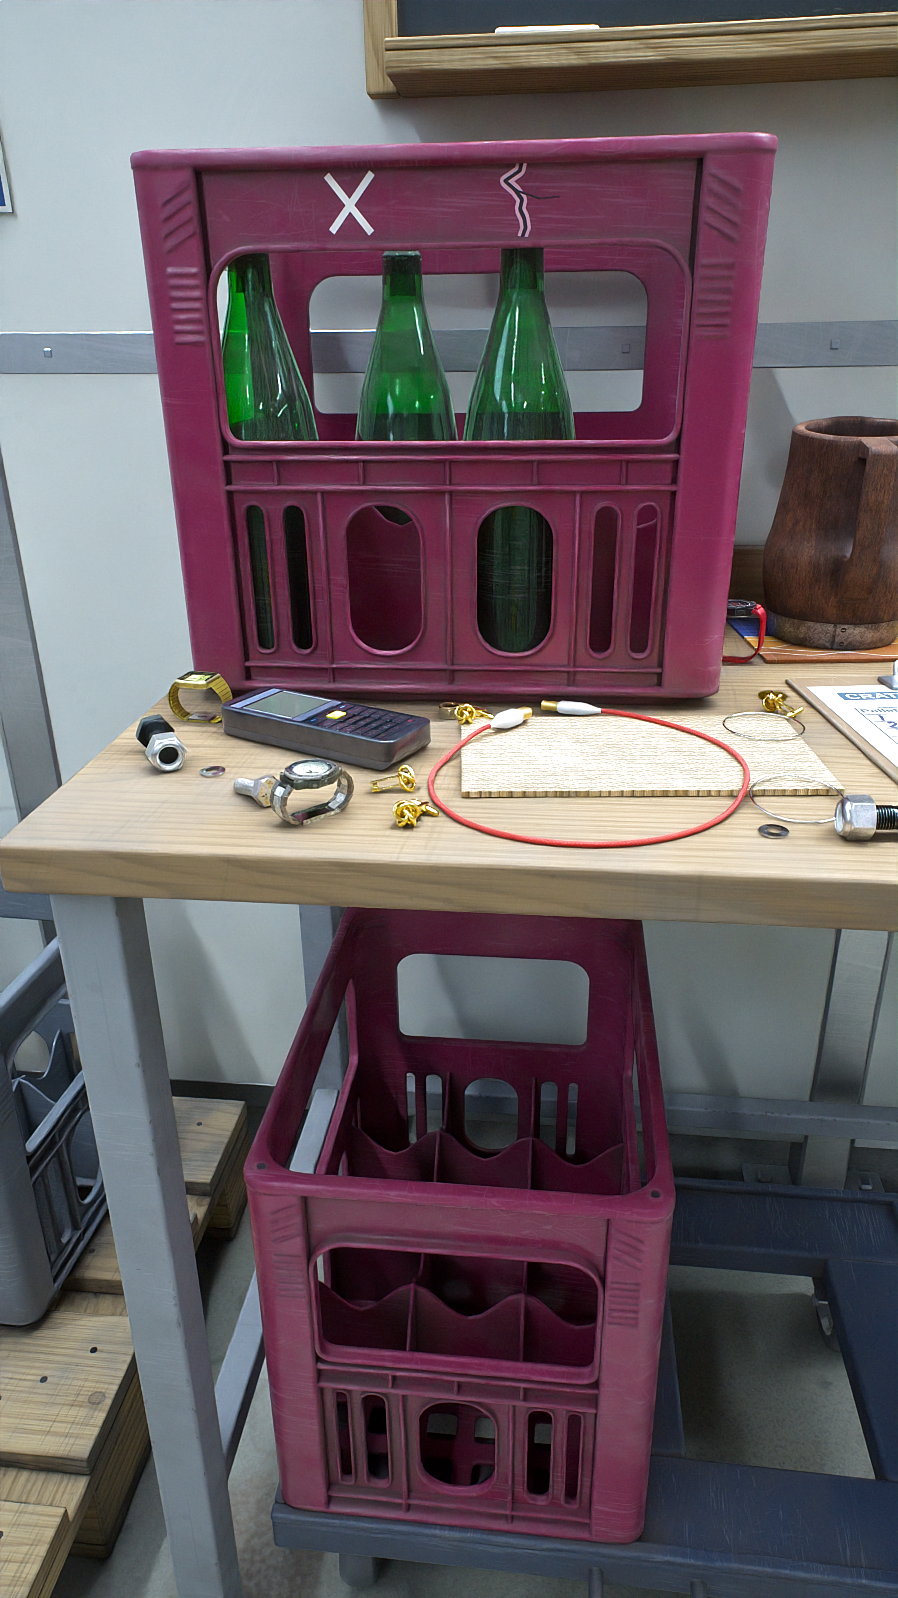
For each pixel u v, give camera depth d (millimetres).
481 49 823
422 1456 894
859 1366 984
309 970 1240
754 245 642
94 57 937
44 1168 1055
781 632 915
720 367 668
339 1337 924
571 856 552
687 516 706
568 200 644
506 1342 904
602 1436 784
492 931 1065
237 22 914
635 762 661
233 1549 901
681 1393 1137
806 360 971
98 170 972
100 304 1019
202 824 594
